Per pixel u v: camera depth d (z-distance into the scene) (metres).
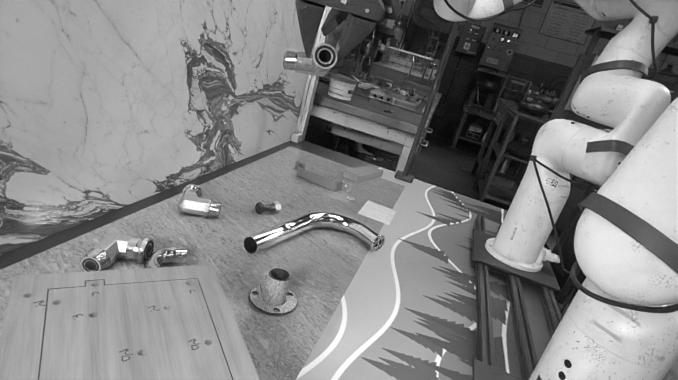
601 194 0.349
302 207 0.967
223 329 0.450
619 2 0.805
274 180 1.074
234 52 0.935
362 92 1.914
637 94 0.752
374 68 2.638
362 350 0.584
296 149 1.375
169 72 0.758
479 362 0.585
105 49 0.614
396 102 1.813
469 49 6.098
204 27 0.807
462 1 0.744
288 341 0.560
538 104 3.690
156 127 0.775
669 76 3.605
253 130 1.158
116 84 0.654
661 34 0.778
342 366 0.546
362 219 0.994
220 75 0.914
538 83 6.155
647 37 0.784
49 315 0.408
